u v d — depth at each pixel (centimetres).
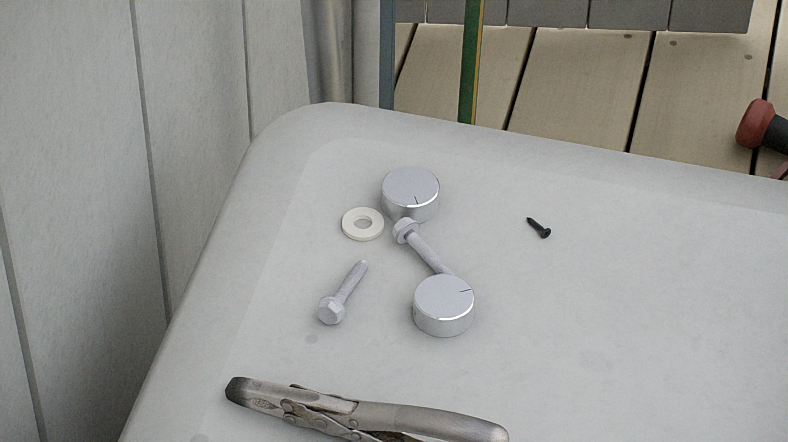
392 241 109.5
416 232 109.5
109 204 114.5
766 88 210.2
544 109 203.2
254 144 116.7
